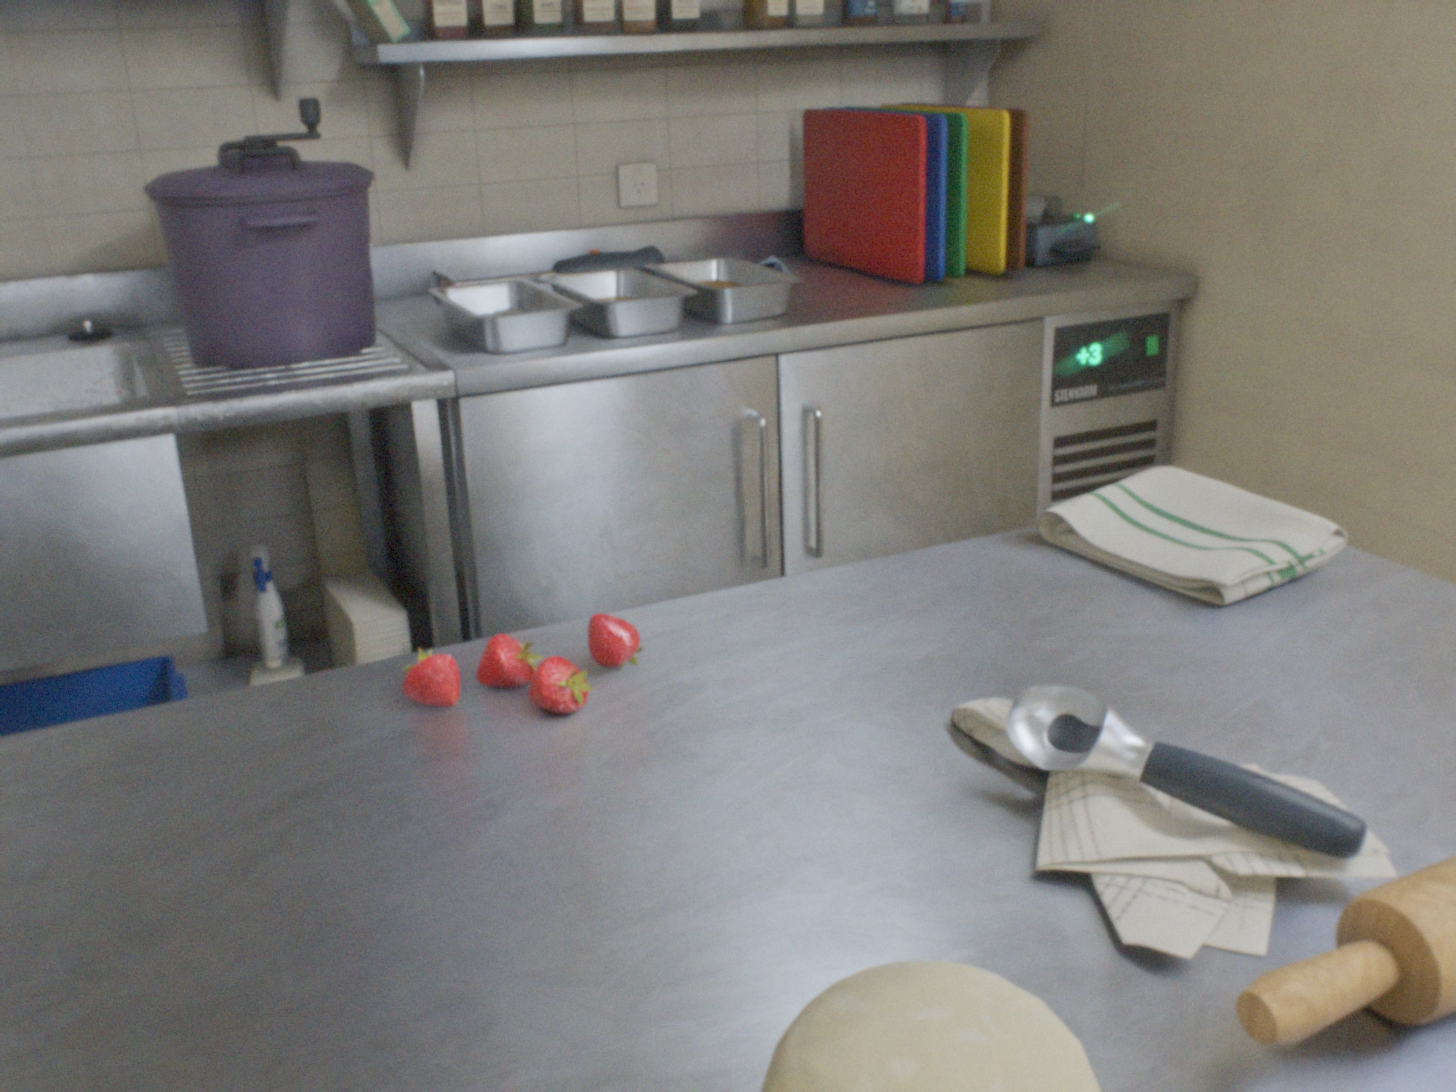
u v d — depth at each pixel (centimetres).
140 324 253.5
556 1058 67.9
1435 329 221.2
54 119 239.8
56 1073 68.1
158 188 210.2
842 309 245.6
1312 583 120.9
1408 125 219.3
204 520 270.2
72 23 236.8
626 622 108.5
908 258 262.2
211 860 85.5
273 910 80.4
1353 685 102.4
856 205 276.0
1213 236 260.6
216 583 274.7
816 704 102.5
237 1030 70.6
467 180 272.2
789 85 294.4
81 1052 69.5
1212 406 268.4
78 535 195.2
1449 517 224.9
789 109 296.0
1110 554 126.6
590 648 108.1
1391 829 84.3
